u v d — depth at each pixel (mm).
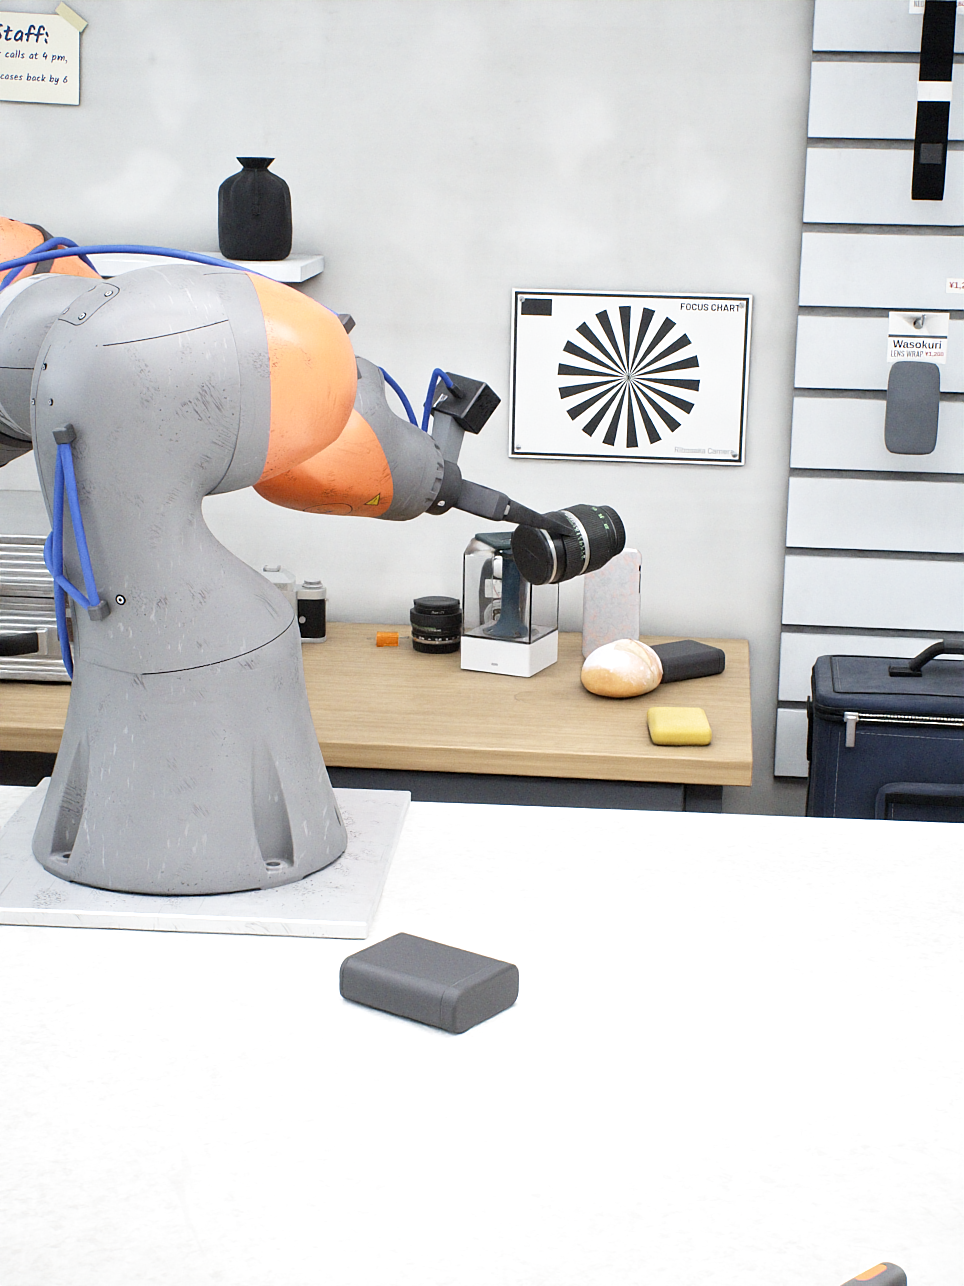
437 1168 1306
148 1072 1423
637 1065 1446
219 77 2858
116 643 1683
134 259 2771
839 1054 1469
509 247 2872
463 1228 1240
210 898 1682
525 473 2938
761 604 2948
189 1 2840
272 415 1664
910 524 2879
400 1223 1244
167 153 2887
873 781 2682
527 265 2875
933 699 2658
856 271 2812
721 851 1845
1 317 1837
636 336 2876
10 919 1657
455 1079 1421
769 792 3007
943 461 2856
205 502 2990
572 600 2972
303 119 2860
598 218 2852
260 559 3001
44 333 1808
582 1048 1469
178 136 2881
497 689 2693
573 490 2937
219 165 2884
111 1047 1458
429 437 2348
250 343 1648
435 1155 1322
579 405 2904
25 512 2767
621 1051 1466
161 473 1638
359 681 2716
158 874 1682
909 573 2894
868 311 2830
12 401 1834
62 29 2859
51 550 1719
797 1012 1533
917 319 2756
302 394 1674
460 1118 1369
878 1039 1493
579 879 1775
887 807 2652
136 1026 1490
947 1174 1312
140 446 1626
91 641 1700
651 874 1789
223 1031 1485
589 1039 1483
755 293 2855
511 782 2481
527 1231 1238
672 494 2925
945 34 2664
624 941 1651
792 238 2834
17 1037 1470
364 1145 1332
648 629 2971
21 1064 1431
